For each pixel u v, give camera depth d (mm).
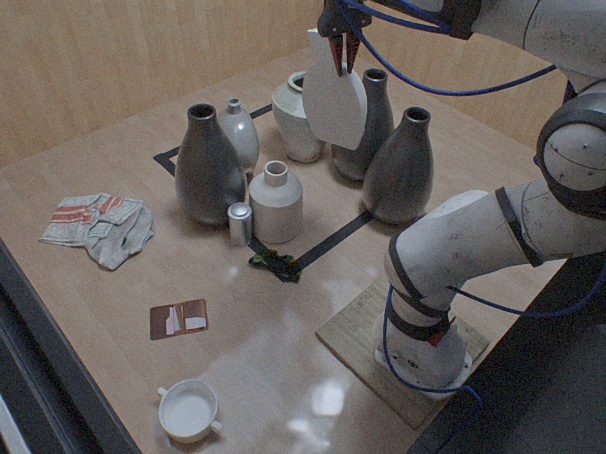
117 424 178
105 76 1380
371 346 987
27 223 1183
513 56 1427
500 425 1743
